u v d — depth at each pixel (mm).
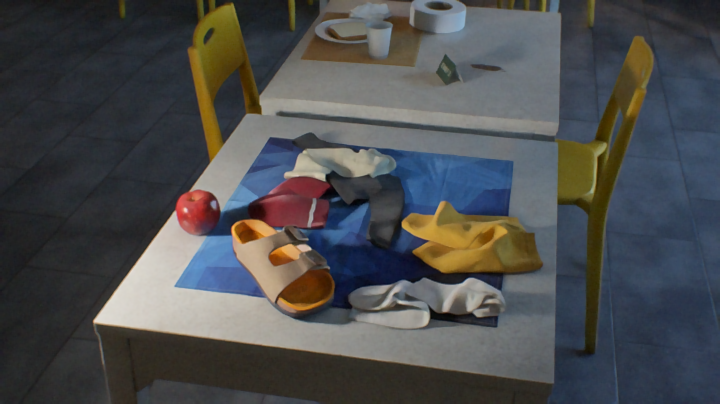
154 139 3687
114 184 3360
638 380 2463
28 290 2779
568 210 3242
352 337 1401
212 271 1547
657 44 4727
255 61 4441
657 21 5044
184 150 3606
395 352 1371
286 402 2369
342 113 2181
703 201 3312
